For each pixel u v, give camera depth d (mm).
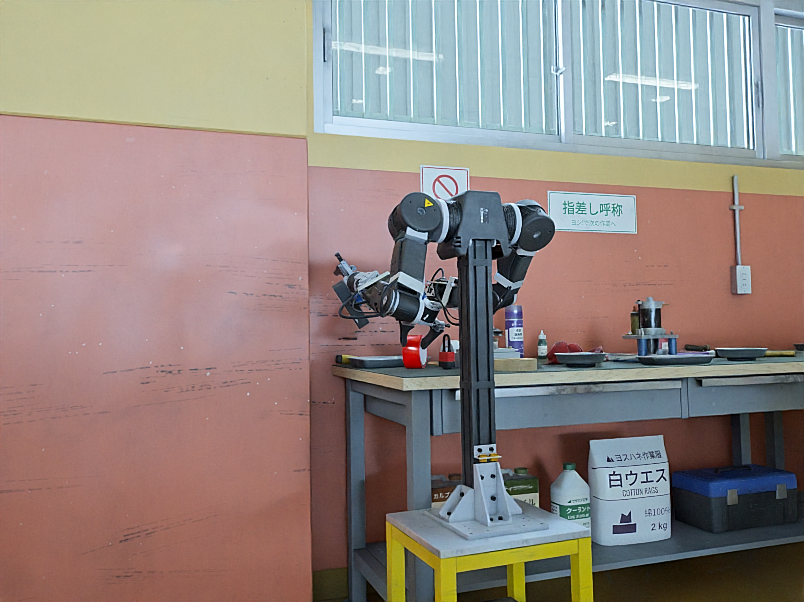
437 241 1621
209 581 1951
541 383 1865
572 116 2870
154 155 1961
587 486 2324
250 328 2024
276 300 2054
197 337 1974
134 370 1915
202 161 2004
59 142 1883
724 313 3049
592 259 2838
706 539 2388
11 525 1799
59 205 1874
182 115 1993
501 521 1560
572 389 1915
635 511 2353
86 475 1862
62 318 1862
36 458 1825
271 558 2011
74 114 1899
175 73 1992
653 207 2953
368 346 2502
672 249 2974
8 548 1794
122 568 1879
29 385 1828
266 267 2049
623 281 2883
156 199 1957
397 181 2573
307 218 2099
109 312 1901
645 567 2677
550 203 2784
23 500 1810
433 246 2607
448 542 1466
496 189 2708
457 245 1666
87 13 1923
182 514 1937
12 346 1820
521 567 1796
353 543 2343
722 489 2469
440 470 2570
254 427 2014
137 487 1902
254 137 2058
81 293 1881
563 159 2819
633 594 2411
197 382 1968
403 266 1519
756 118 3199
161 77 1979
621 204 2898
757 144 3193
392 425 2517
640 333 2271
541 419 1916
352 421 2364
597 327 2829
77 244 1884
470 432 1632
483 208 1623
